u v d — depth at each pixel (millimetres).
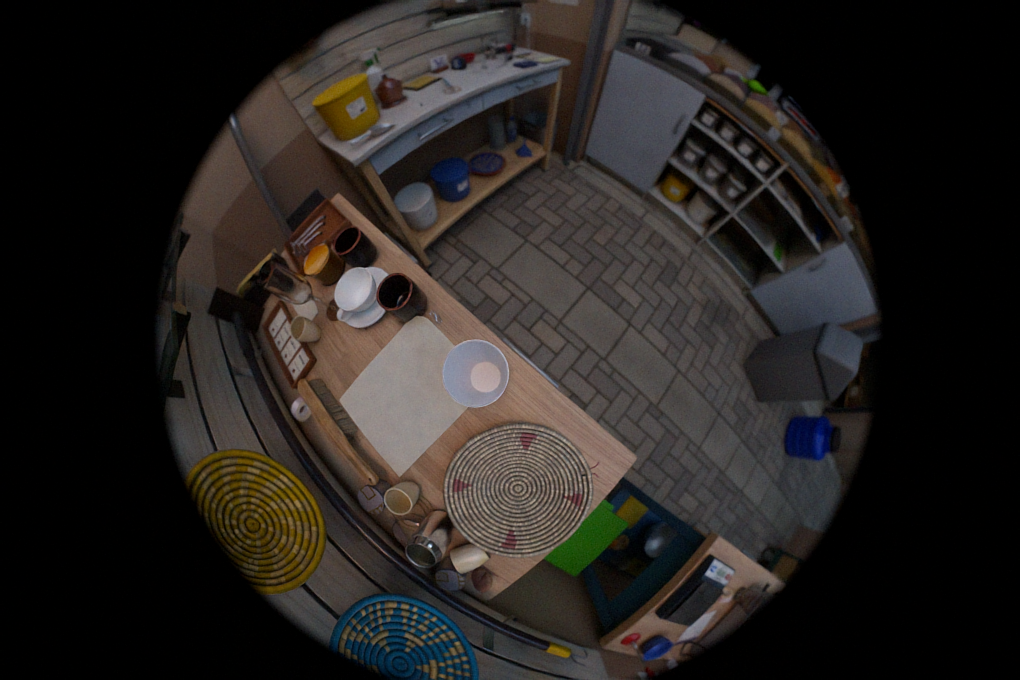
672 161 1136
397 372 453
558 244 1468
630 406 1276
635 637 301
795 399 930
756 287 1280
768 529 1034
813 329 847
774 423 1240
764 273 1243
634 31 617
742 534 1052
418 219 1152
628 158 1332
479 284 1402
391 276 404
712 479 1171
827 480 1071
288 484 227
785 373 975
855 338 551
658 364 1326
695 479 1175
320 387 433
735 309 1425
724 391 1295
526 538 363
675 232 1531
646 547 856
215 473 129
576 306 1387
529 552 347
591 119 1246
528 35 786
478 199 1301
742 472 1171
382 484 385
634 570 839
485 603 355
